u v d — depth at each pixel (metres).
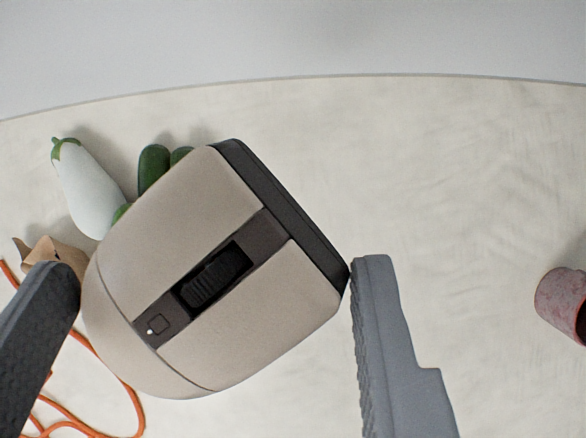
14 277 0.514
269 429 0.531
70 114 0.471
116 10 0.216
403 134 0.459
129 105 0.467
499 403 0.513
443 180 0.466
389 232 0.479
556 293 0.432
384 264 0.101
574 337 0.389
